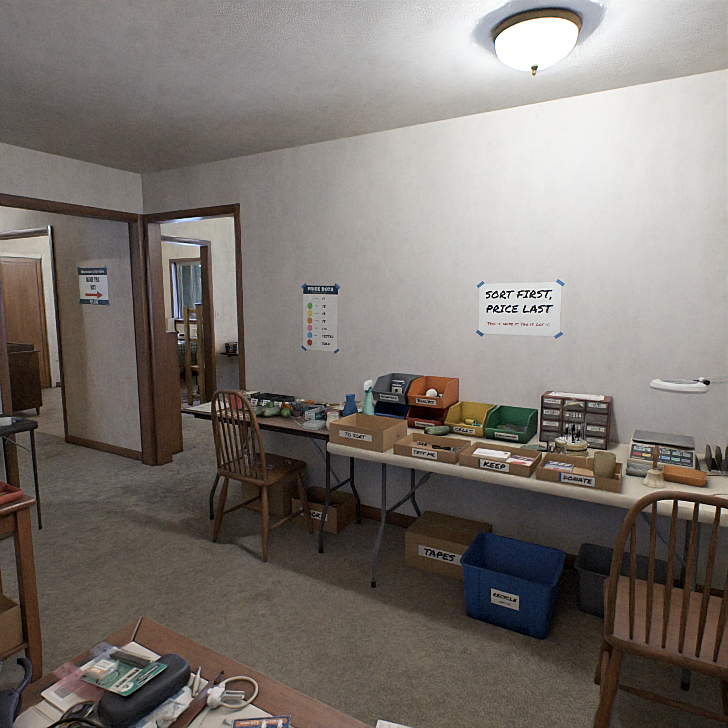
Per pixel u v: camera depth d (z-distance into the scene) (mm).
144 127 2963
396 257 3079
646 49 2017
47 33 1893
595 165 2487
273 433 3740
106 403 4735
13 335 7560
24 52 2042
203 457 4664
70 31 1878
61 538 3116
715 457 2267
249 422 2994
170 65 2158
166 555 2914
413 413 2906
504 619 2266
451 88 2401
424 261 2992
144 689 889
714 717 1602
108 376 4671
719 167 2245
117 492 3838
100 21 1809
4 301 7428
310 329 3461
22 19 1796
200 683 954
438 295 2972
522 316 2744
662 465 2155
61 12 1751
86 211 3757
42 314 7893
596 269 2538
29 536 1868
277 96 2498
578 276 2583
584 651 2134
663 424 2469
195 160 3698
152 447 4395
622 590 1782
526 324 2738
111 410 4709
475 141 2764
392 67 2178
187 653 1034
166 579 2670
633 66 2168
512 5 1709
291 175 3396
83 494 3803
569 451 2310
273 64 2149
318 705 903
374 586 2594
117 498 3728
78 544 3040
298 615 2372
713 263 2296
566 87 2389
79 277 4717
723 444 2356
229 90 2424
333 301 3341
